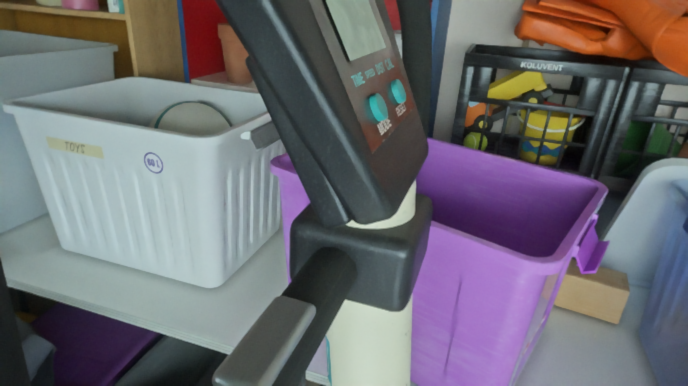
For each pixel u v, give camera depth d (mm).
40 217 1282
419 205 315
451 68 1412
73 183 1022
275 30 188
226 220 991
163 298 987
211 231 952
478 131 1189
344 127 212
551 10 1037
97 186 993
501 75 1373
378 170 233
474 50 1316
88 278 1038
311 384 1709
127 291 1003
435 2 1098
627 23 952
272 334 202
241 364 186
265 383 179
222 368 183
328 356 346
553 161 1241
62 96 1105
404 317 320
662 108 1272
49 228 1230
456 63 1401
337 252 274
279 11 186
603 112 1075
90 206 1033
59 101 1099
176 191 928
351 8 261
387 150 254
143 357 1296
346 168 223
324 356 858
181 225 966
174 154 881
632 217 997
